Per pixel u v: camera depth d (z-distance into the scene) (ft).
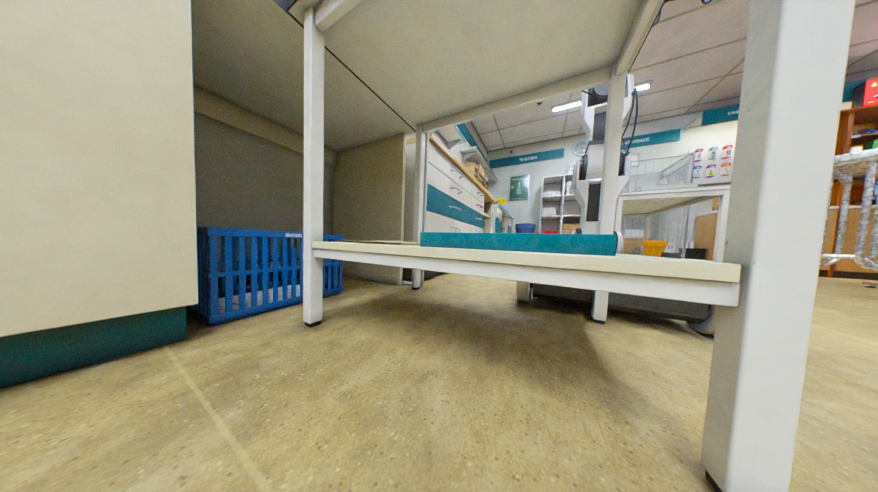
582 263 0.760
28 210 0.898
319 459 0.694
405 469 0.674
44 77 0.911
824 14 0.499
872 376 1.312
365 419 0.855
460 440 0.780
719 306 0.658
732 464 0.591
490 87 2.307
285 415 0.860
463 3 1.510
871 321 2.474
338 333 1.623
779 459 0.550
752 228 0.571
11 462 0.650
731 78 8.333
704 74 8.195
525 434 0.815
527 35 1.722
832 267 7.734
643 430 0.854
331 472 0.657
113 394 0.935
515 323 1.974
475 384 1.094
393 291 3.041
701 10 6.035
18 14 0.860
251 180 3.128
